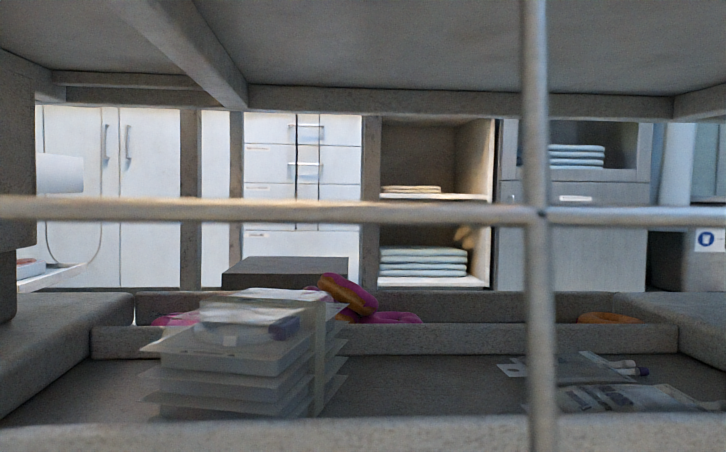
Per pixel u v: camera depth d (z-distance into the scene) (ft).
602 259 7.163
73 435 1.319
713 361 2.430
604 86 3.103
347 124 6.826
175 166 6.683
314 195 6.845
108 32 2.170
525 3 0.966
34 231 2.383
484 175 7.246
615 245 7.166
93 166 6.604
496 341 2.569
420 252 7.512
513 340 2.576
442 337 2.546
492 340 2.567
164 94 3.117
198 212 0.875
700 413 1.475
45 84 2.834
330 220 0.898
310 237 6.873
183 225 3.579
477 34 2.103
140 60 2.645
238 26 2.052
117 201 0.871
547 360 0.901
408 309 3.129
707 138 9.303
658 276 8.878
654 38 2.130
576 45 2.244
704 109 3.096
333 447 1.372
